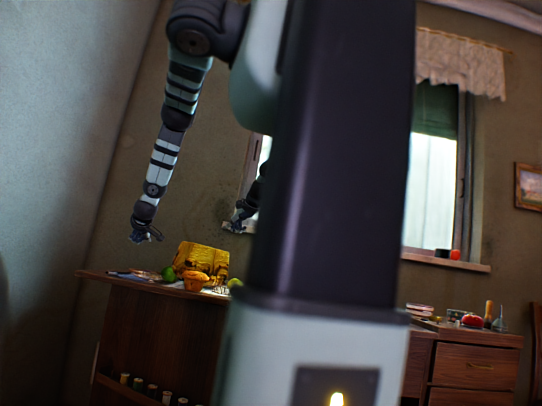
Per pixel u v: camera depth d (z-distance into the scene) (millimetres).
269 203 348
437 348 898
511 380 874
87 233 1429
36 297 1125
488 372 881
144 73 1623
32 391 1135
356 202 357
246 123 583
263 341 291
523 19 1657
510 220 1472
